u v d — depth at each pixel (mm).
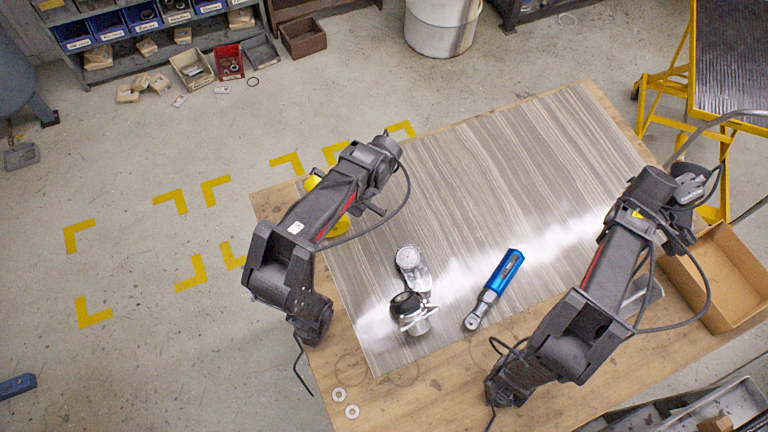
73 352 1807
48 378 1760
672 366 1038
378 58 2559
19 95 2056
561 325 644
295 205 750
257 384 1787
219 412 1736
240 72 2419
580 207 1211
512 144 1291
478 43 2642
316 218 699
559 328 646
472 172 1245
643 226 775
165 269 1976
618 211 788
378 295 1085
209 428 1710
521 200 1213
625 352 1049
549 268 1132
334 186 753
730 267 1150
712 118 1670
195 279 1961
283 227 675
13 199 2091
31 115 2302
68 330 1844
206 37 2485
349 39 2615
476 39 2655
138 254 2000
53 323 1853
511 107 1349
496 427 969
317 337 964
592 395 1004
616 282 675
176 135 2281
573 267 1135
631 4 2853
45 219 2054
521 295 1098
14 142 2227
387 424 963
